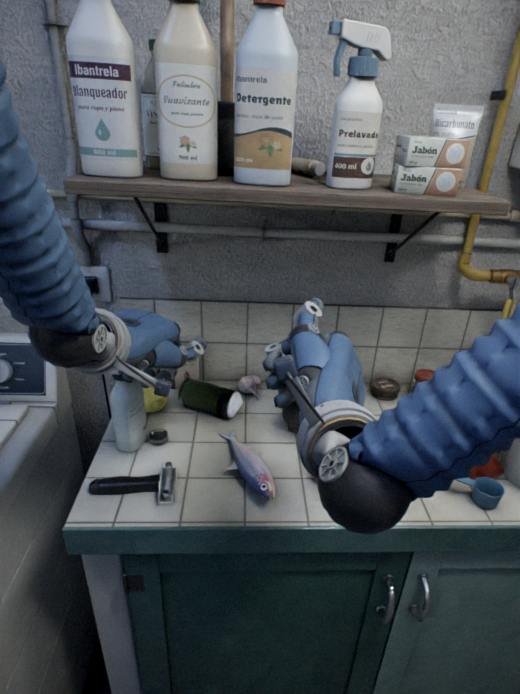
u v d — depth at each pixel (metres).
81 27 0.646
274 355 0.643
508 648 1.070
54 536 1.064
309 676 1.078
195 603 0.924
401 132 0.971
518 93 0.949
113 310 1.123
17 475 0.875
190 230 1.015
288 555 0.860
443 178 0.760
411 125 0.966
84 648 1.293
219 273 1.094
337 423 0.465
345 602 0.951
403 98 0.941
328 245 1.077
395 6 0.866
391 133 0.971
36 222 0.400
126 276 1.084
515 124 0.976
